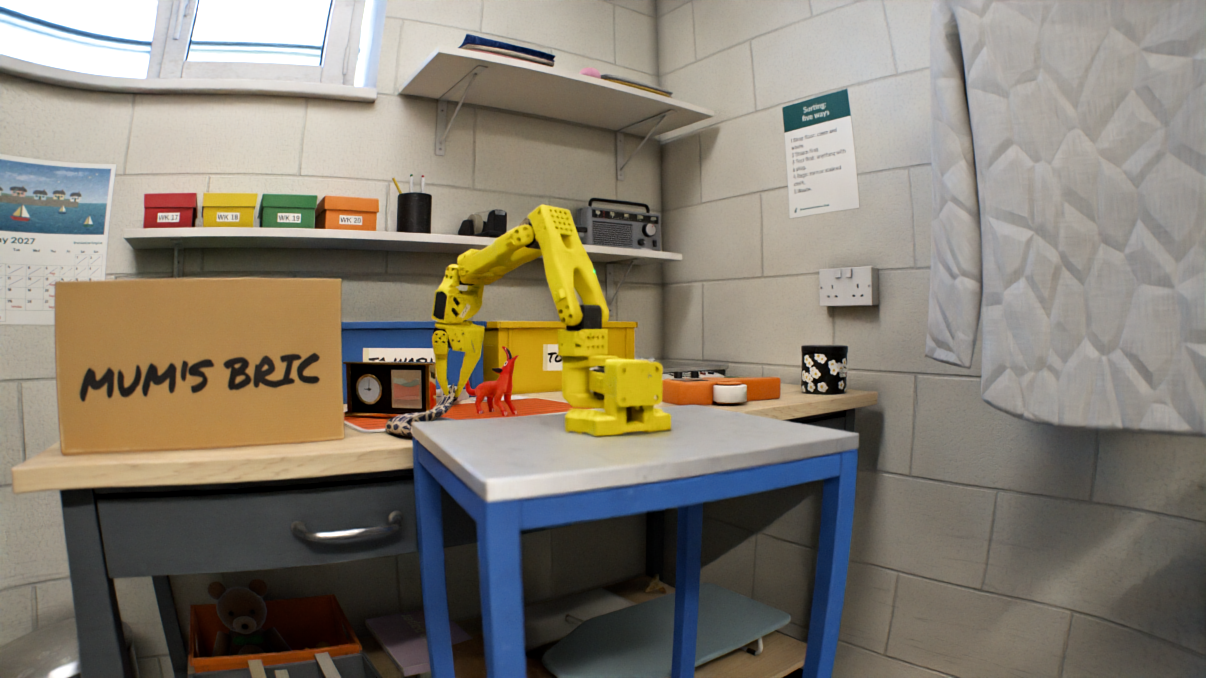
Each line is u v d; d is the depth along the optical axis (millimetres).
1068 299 661
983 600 1066
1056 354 678
